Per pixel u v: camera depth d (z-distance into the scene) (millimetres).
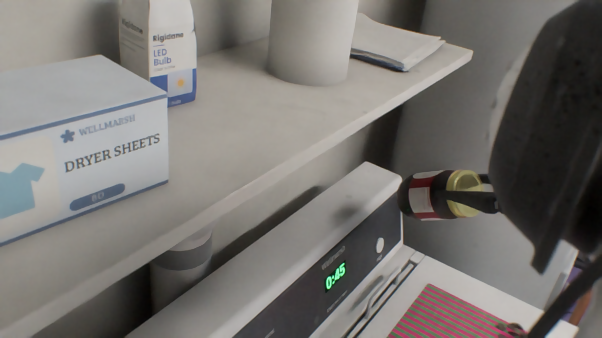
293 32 670
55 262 371
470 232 1184
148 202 443
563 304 168
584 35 198
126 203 438
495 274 1220
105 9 597
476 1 1003
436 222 1221
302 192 1187
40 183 377
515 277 1225
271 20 696
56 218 400
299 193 1176
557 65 197
